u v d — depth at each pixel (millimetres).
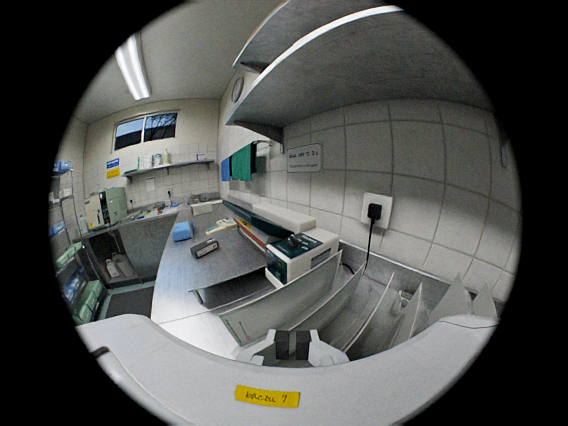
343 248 428
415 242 247
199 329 193
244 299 305
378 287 311
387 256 321
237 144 1102
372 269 346
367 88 191
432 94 86
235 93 968
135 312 589
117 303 505
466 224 116
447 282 145
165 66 392
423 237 227
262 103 326
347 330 202
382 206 295
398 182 267
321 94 267
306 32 162
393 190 283
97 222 488
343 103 297
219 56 622
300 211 604
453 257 148
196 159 1652
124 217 895
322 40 80
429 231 212
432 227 204
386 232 319
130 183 1079
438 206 185
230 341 184
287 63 151
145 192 1296
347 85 203
